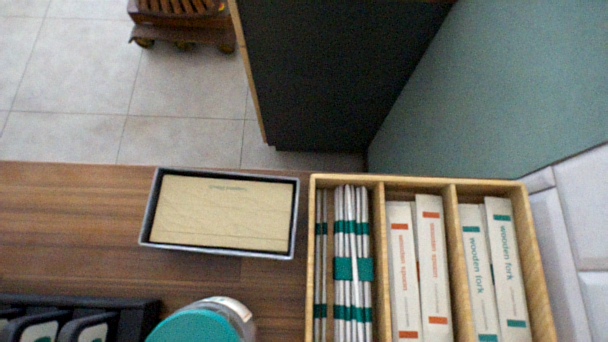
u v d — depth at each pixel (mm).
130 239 402
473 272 359
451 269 365
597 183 314
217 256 396
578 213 334
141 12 1454
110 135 1484
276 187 373
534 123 401
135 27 1523
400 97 949
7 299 333
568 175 348
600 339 305
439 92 681
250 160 1449
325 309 366
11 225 407
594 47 322
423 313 347
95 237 403
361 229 377
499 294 353
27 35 1664
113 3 1737
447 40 653
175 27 1517
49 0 1740
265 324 372
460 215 381
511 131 444
